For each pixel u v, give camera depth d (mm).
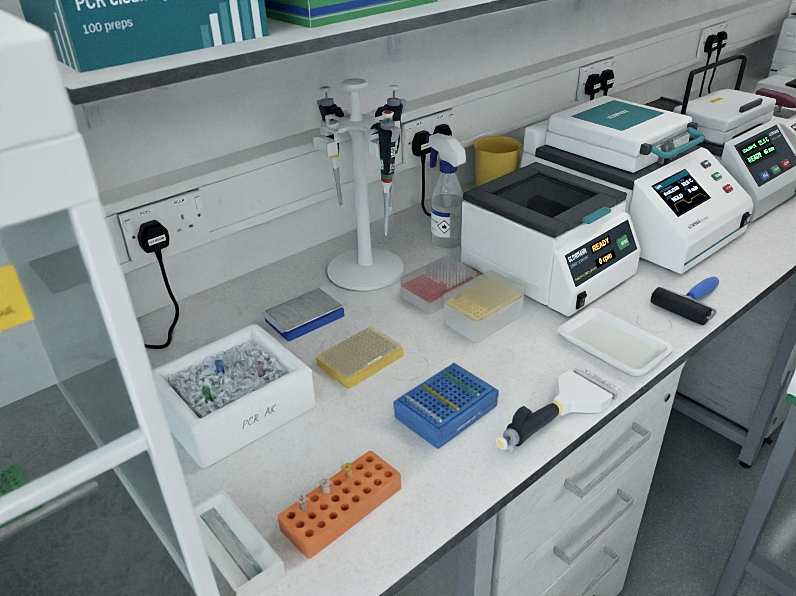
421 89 1509
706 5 2164
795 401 1317
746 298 1274
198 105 1181
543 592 1273
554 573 1269
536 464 946
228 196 1228
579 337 1177
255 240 1380
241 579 791
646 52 1940
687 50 2087
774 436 2195
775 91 1840
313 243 1486
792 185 1577
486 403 1016
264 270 1407
